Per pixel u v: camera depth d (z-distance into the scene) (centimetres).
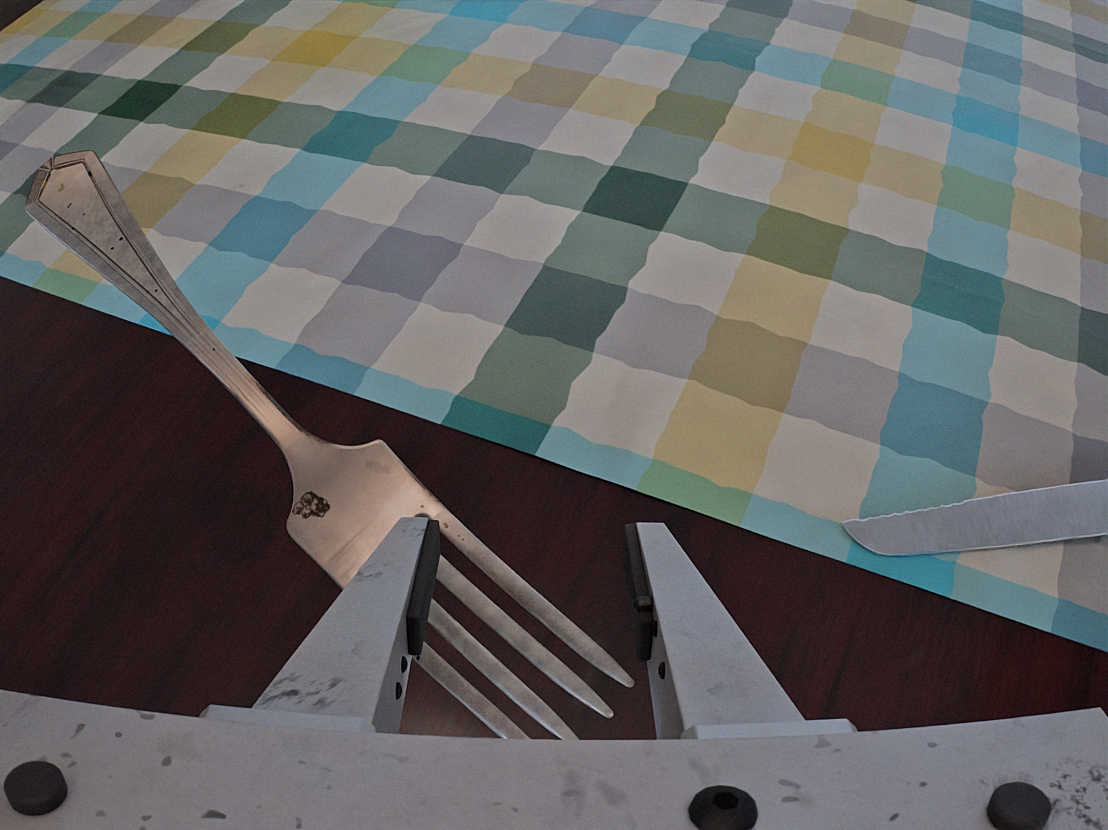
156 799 7.1
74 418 37.9
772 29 56.1
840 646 30.4
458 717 29.4
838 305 40.2
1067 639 29.7
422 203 45.5
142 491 35.3
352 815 7.2
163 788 7.3
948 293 40.5
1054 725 8.2
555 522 34.0
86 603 32.2
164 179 48.4
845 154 47.3
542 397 37.4
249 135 50.4
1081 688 28.5
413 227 44.4
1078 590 30.8
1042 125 49.3
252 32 59.1
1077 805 7.1
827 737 8.3
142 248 20.4
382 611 13.3
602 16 57.0
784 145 47.7
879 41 55.4
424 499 18.1
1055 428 35.5
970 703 28.6
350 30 57.9
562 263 42.3
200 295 42.2
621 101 50.7
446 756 8.0
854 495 34.0
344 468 17.9
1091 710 8.4
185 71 56.3
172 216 46.2
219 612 31.9
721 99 50.6
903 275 41.3
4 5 69.9
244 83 54.4
